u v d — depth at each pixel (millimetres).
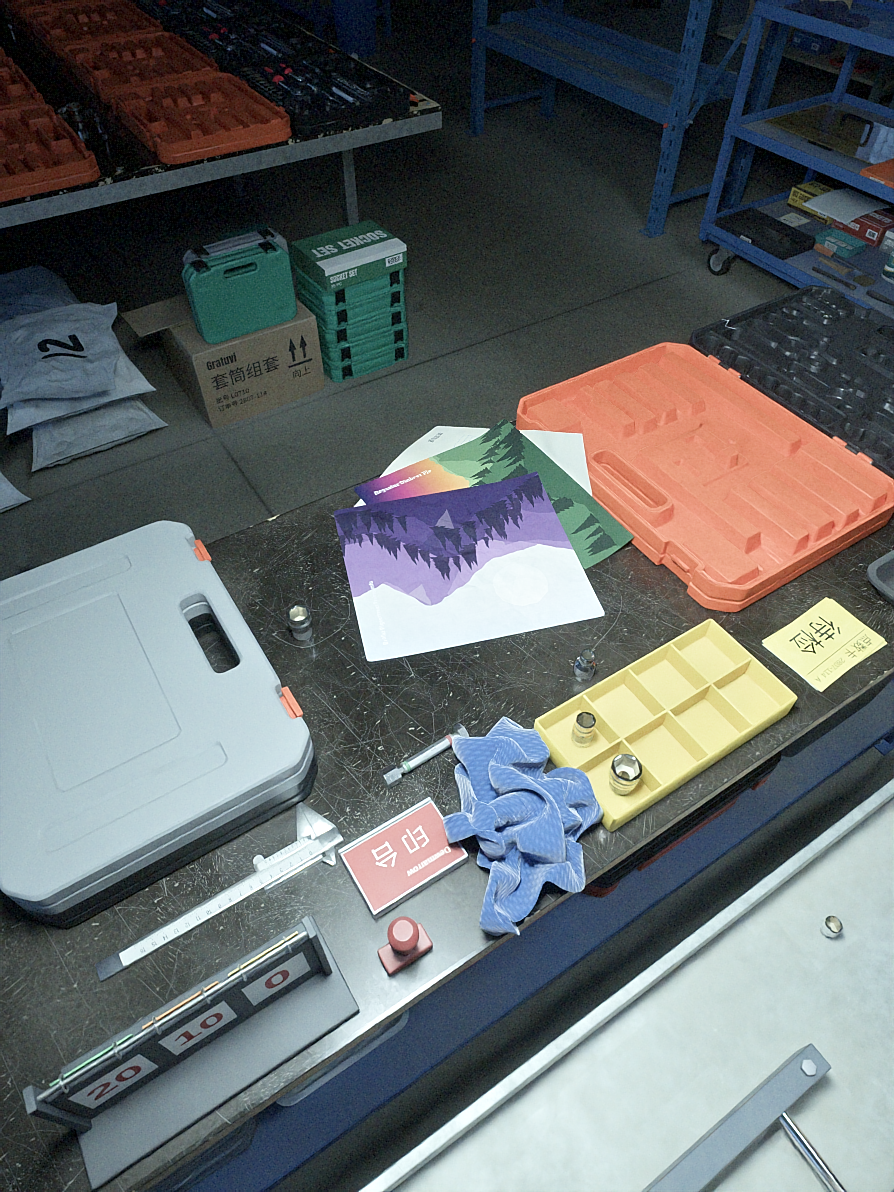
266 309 2201
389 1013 635
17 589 836
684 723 812
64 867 637
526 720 818
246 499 2143
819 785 1435
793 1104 703
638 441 1094
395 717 820
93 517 2094
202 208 3368
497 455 1099
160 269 3007
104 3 2603
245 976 561
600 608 918
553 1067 721
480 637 889
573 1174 669
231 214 3330
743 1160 676
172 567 858
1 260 3052
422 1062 1120
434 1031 1146
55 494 2155
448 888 702
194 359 2157
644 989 739
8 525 2073
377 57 4798
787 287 2926
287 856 715
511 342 2671
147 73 2093
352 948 668
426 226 3258
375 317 2417
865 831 873
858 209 2813
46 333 2135
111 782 688
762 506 972
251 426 2358
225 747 711
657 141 3894
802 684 849
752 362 1198
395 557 970
